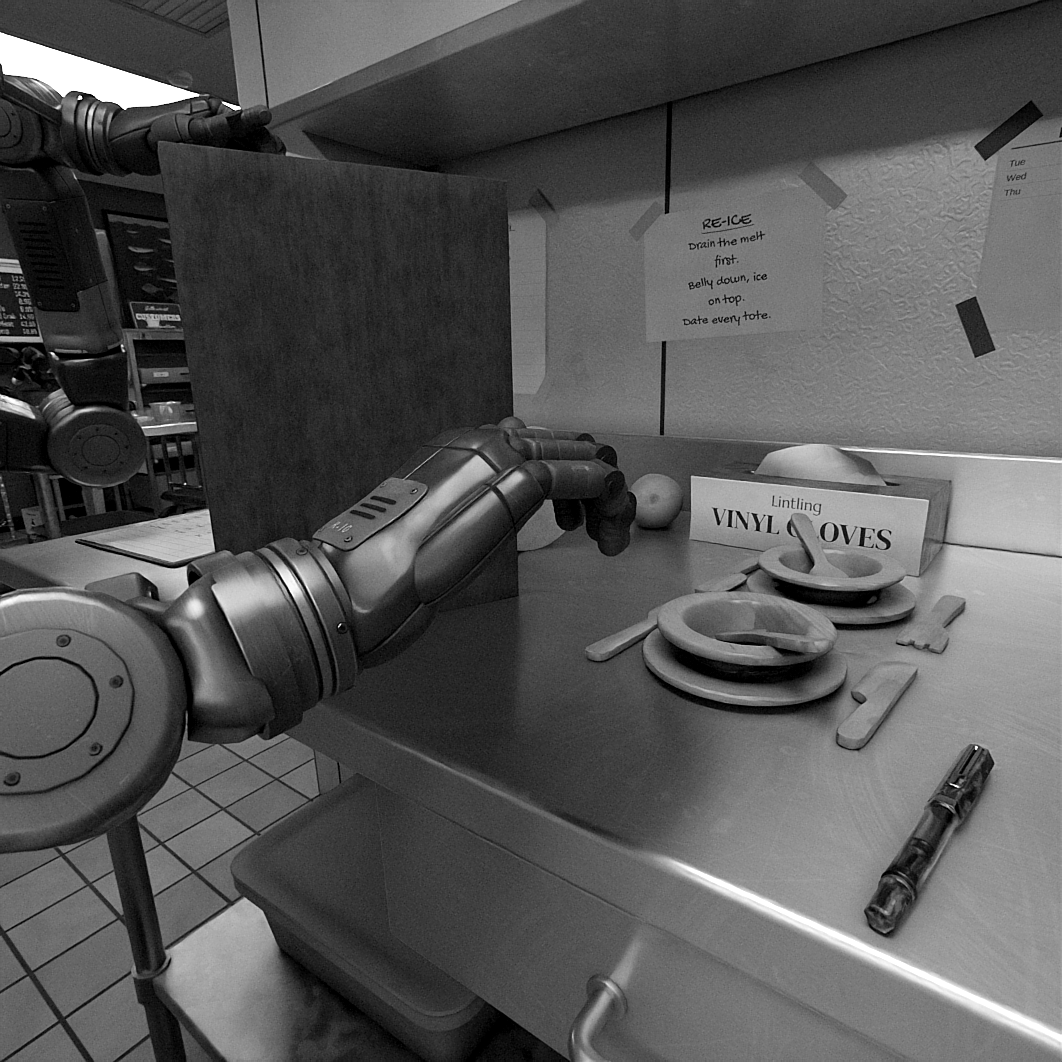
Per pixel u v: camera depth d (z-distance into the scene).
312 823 1.051
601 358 0.964
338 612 0.218
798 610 0.455
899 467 0.741
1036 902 0.253
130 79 3.145
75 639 0.176
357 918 0.868
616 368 0.953
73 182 0.630
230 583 0.205
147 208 5.152
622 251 0.908
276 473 0.473
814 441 0.814
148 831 1.603
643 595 0.593
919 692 0.411
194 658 0.192
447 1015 0.740
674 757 0.351
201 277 0.424
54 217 0.608
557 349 1.005
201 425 0.442
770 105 0.760
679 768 0.341
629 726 0.382
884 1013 0.233
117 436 0.714
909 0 0.597
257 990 0.935
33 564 0.731
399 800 0.398
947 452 0.716
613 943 0.317
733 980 0.280
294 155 1.259
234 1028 0.882
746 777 0.332
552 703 0.410
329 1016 0.896
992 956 0.230
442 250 0.496
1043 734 0.363
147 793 0.190
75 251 0.630
